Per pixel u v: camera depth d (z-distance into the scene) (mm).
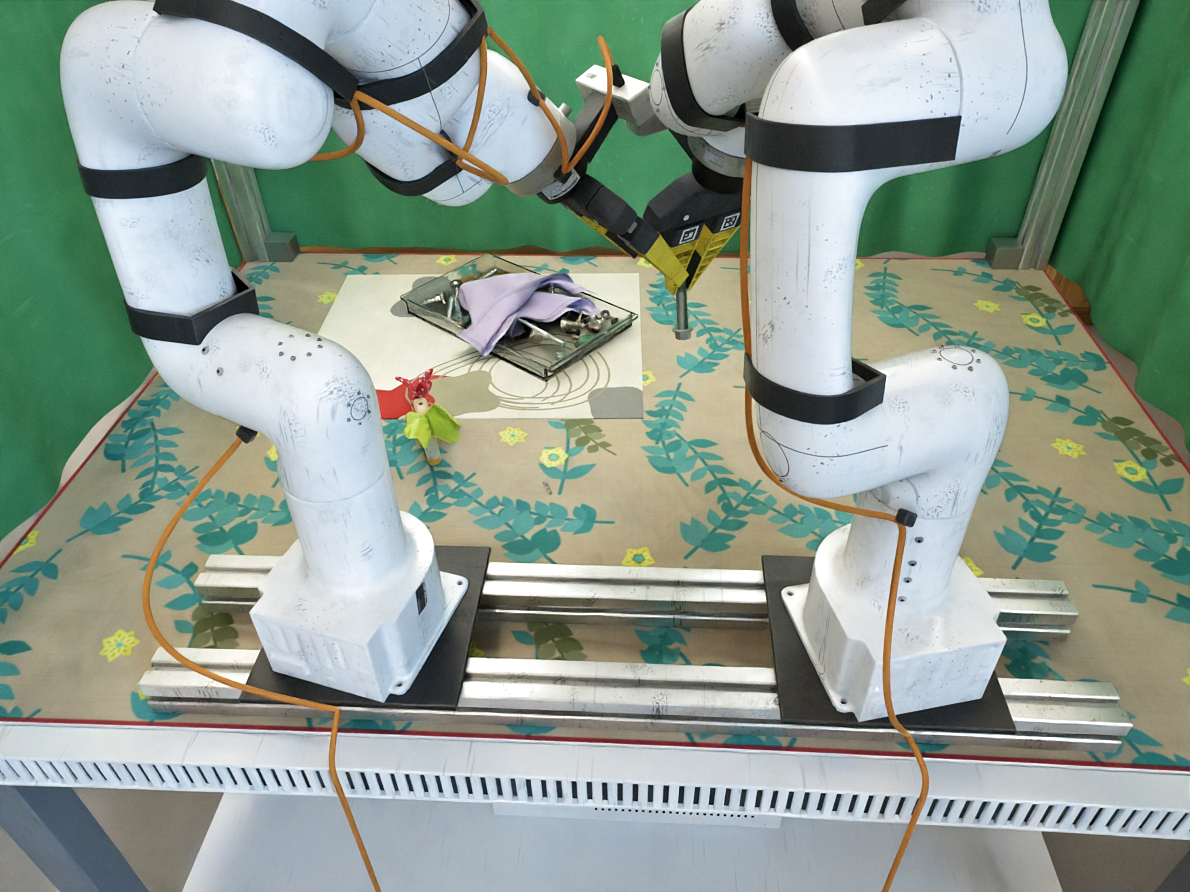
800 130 440
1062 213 1273
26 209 936
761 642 795
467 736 726
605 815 1299
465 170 650
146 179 551
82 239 1020
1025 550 879
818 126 434
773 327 502
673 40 629
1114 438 1015
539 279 1217
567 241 1402
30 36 942
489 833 1296
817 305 475
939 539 617
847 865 1251
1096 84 1166
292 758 717
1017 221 1339
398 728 733
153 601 848
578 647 795
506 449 1019
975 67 448
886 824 1297
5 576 878
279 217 1402
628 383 1116
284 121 475
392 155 618
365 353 1183
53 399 995
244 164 498
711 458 1000
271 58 463
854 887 1227
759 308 511
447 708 697
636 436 1034
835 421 505
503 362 1159
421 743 725
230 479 987
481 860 1265
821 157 439
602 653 789
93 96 505
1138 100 1142
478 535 909
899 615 661
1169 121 1045
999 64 452
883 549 636
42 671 787
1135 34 1134
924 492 595
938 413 542
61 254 987
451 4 578
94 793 1614
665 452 1010
